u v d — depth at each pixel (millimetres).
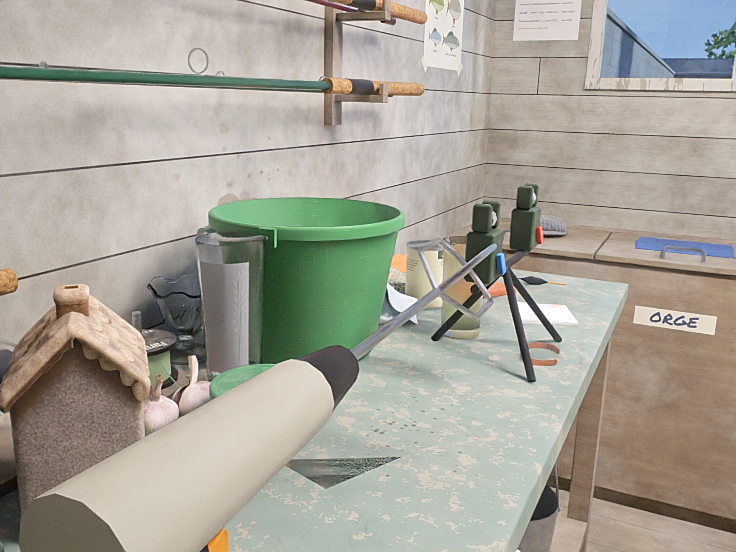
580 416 1452
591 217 2297
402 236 1806
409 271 1192
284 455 327
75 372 531
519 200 1027
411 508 612
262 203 1050
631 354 1904
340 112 1375
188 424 295
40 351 516
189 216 1035
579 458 1473
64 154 818
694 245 2021
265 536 568
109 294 911
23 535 251
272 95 1189
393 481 655
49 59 783
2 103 738
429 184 1936
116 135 887
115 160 891
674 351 1853
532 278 1370
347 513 602
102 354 530
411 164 1797
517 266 1991
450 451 713
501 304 1236
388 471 672
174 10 951
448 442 732
